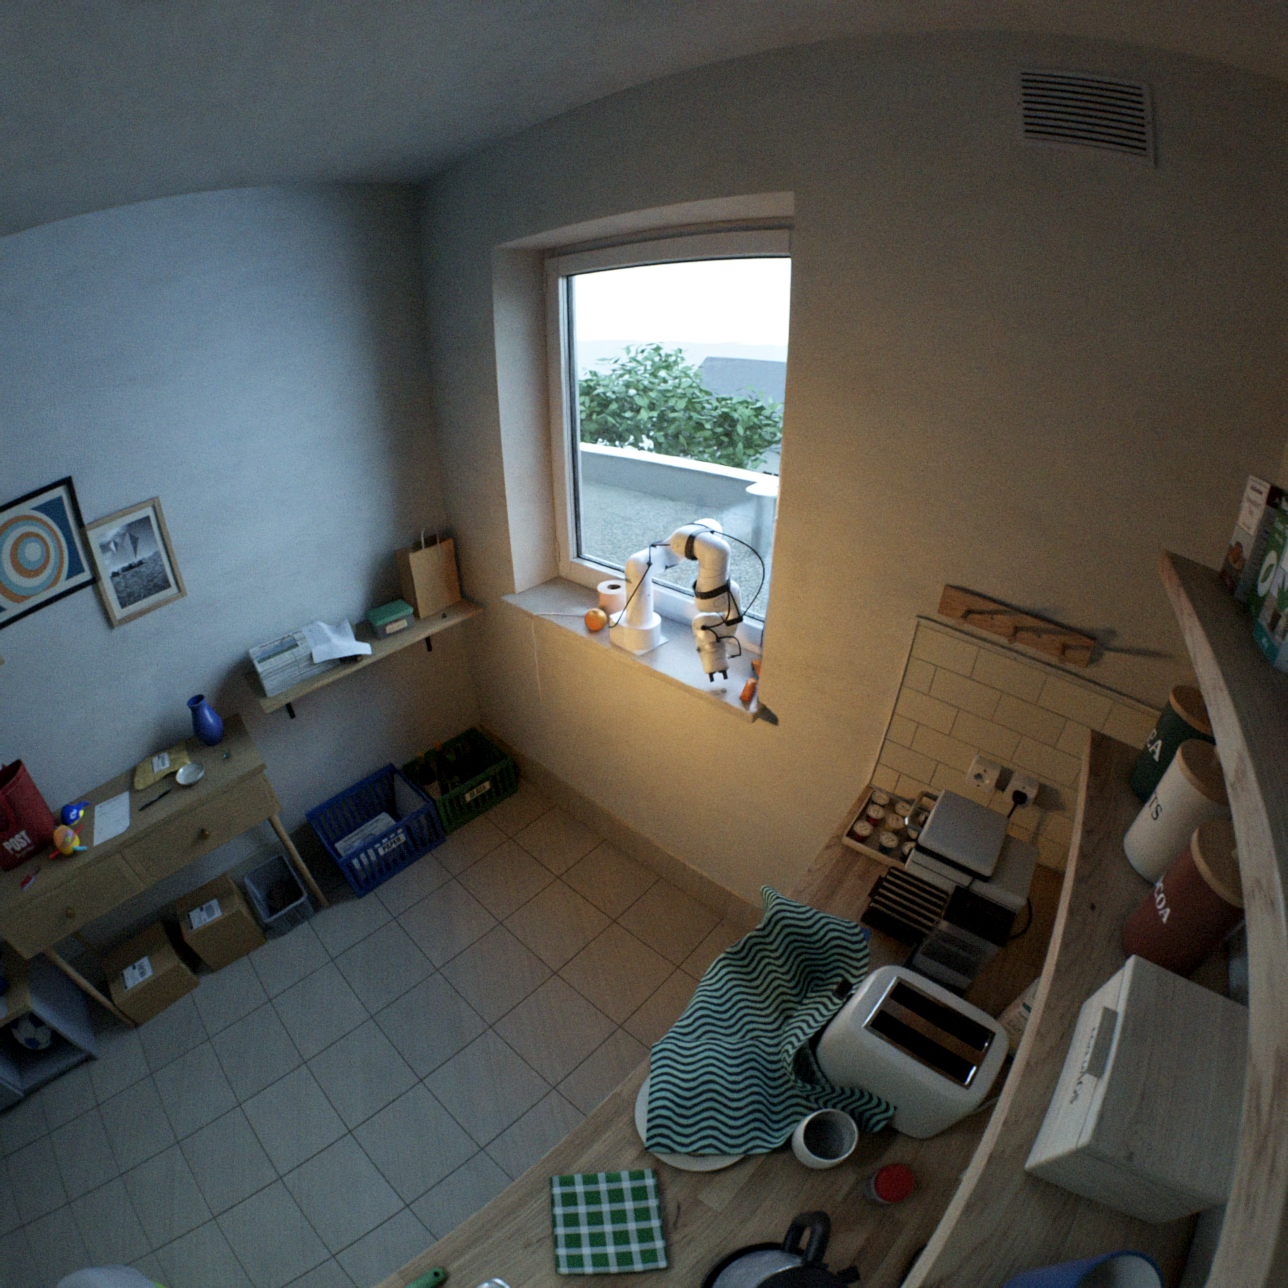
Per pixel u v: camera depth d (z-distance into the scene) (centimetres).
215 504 142.7
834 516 109.7
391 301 161.1
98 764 129.7
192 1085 113.0
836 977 81.1
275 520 161.4
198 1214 75.1
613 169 102.9
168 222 92.5
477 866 213.9
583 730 207.2
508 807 243.2
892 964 87.0
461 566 221.0
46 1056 92.5
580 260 142.3
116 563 121.1
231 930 156.6
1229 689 24.5
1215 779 35.9
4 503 86.2
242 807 144.6
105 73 28.3
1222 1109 15.3
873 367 90.6
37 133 30.4
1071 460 73.2
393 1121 121.4
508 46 65.4
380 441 181.3
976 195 62.5
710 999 84.0
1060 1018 32.5
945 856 77.4
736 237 110.8
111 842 111.7
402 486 195.4
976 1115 59.1
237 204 105.6
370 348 163.5
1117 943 37.1
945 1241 19.6
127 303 95.3
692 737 167.6
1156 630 71.8
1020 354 71.6
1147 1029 23.1
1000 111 50.9
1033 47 39.6
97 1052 107.7
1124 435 64.8
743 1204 53.2
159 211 88.6
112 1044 113.6
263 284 125.4
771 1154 59.8
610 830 222.8
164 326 107.5
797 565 120.6
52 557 103.2
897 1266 40.7
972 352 77.2
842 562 112.8
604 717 194.5
